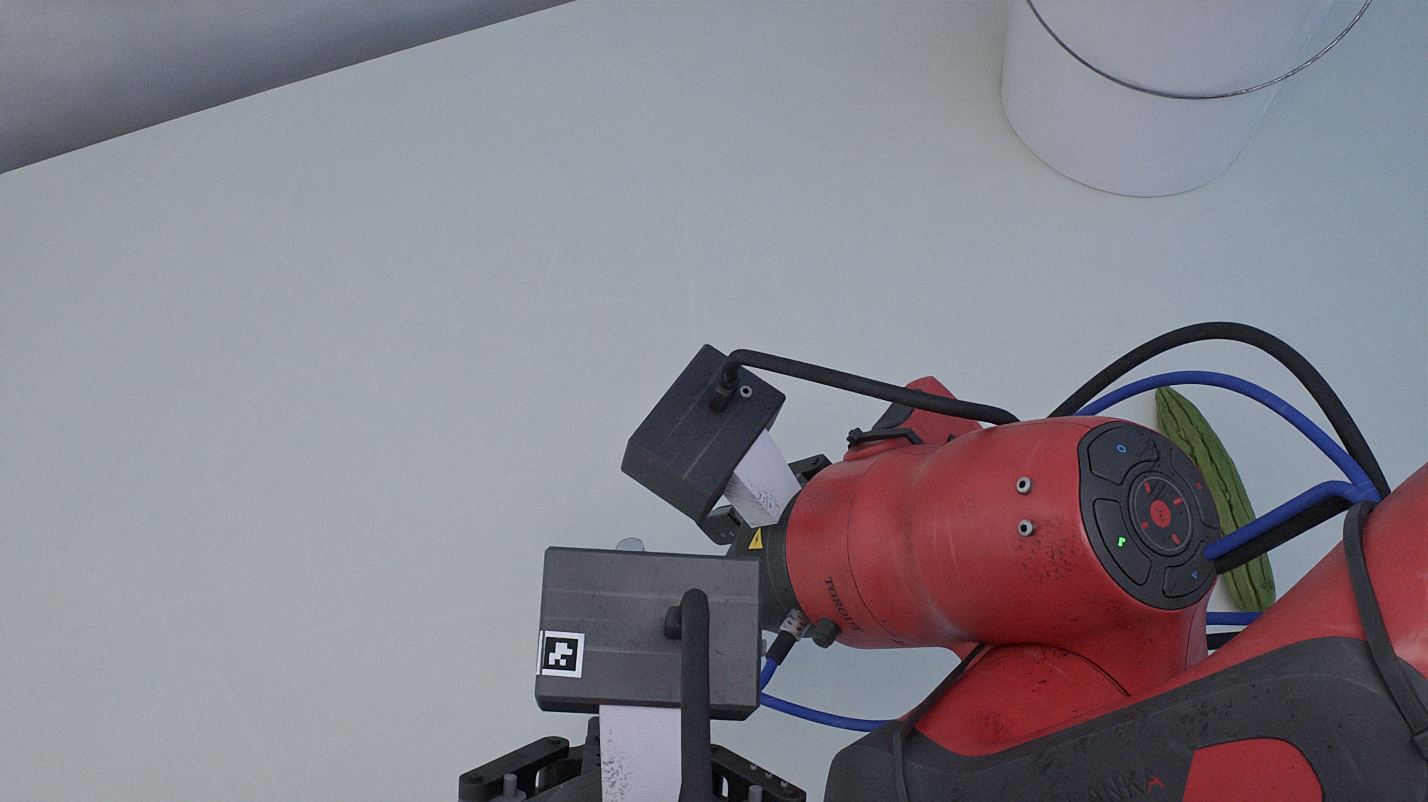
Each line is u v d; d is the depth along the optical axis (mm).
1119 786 394
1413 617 339
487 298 1040
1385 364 1001
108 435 982
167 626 906
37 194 1099
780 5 1196
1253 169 1098
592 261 1056
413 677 887
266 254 1064
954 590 513
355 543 937
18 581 923
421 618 908
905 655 892
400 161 1110
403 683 885
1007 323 1023
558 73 1157
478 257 1059
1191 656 494
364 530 942
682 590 401
